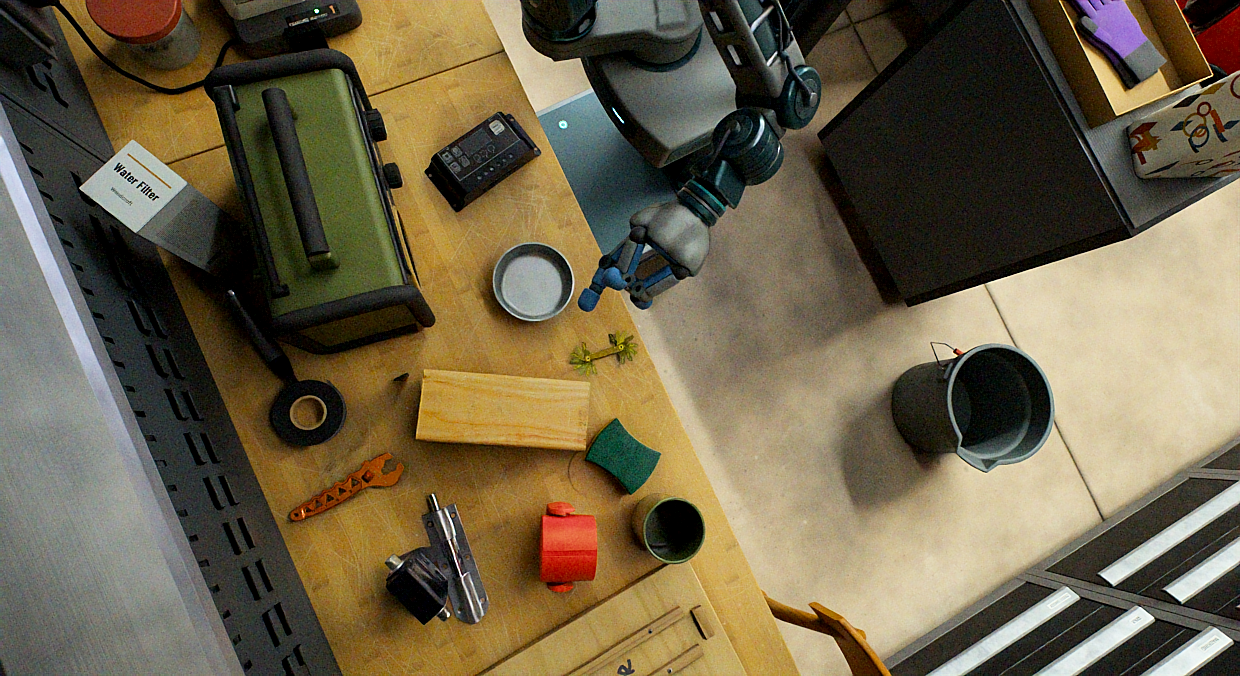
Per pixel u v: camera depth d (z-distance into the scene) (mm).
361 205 719
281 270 696
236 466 792
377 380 879
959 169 1546
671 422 940
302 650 730
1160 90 1298
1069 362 2166
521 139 920
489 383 816
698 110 1066
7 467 137
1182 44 1284
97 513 146
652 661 873
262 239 681
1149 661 1419
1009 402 1917
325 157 720
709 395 1940
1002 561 2029
